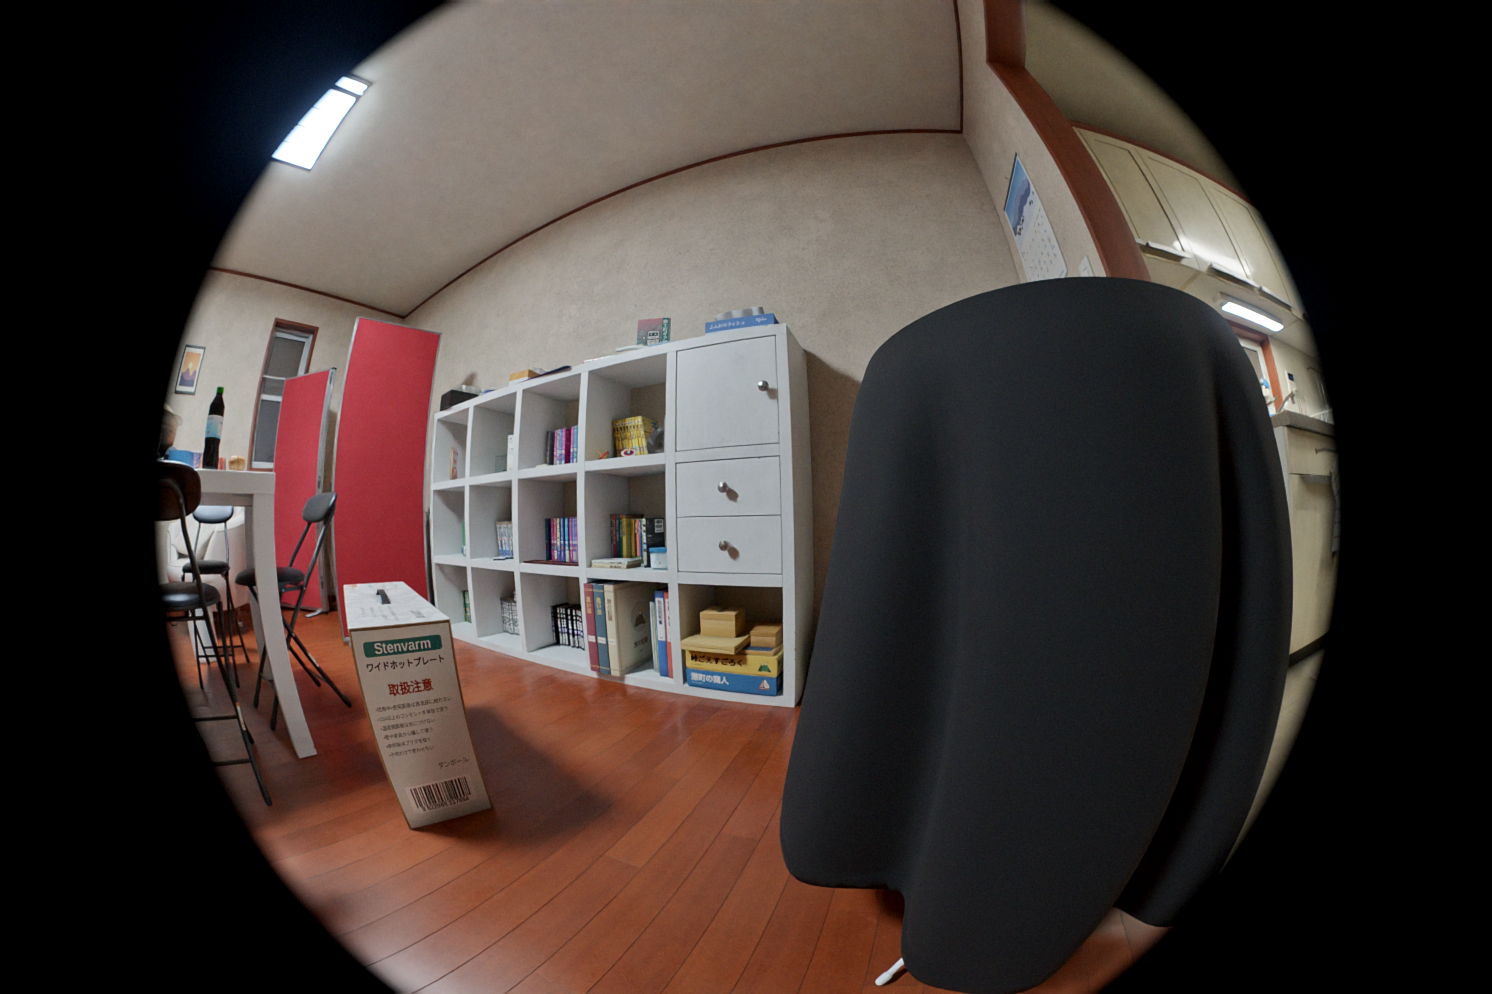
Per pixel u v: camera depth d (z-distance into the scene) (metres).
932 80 1.003
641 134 1.462
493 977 0.209
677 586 1.387
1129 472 0.198
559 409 1.875
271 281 1.212
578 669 1.530
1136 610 0.182
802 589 1.364
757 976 0.306
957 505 0.329
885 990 0.251
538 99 1.058
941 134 1.331
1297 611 0.382
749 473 1.313
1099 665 0.191
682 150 1.621
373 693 0.486
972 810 0.223
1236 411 0.159
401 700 0.529
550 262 2.031
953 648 0.323
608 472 1.587
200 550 0.674
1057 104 0.847
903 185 1.415
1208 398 0.167
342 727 0.708
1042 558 0.233
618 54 0.907
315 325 1.803
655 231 1.800
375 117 0.655
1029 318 0.259
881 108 1.263
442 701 0.597
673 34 0.839
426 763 0.540
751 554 1.310
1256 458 0.146
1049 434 0.240
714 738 1.064
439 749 0.570
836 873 0.350
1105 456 0.210
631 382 1.709
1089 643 0.199
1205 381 0.168
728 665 1.322
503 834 0.553
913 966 0.199
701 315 1.709
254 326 1.193
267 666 0.730
